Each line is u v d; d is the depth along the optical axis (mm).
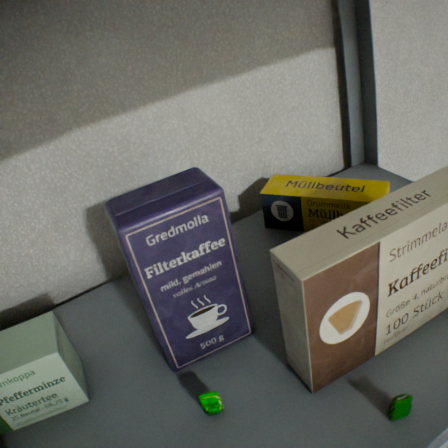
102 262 566
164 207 333
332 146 687
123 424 370
